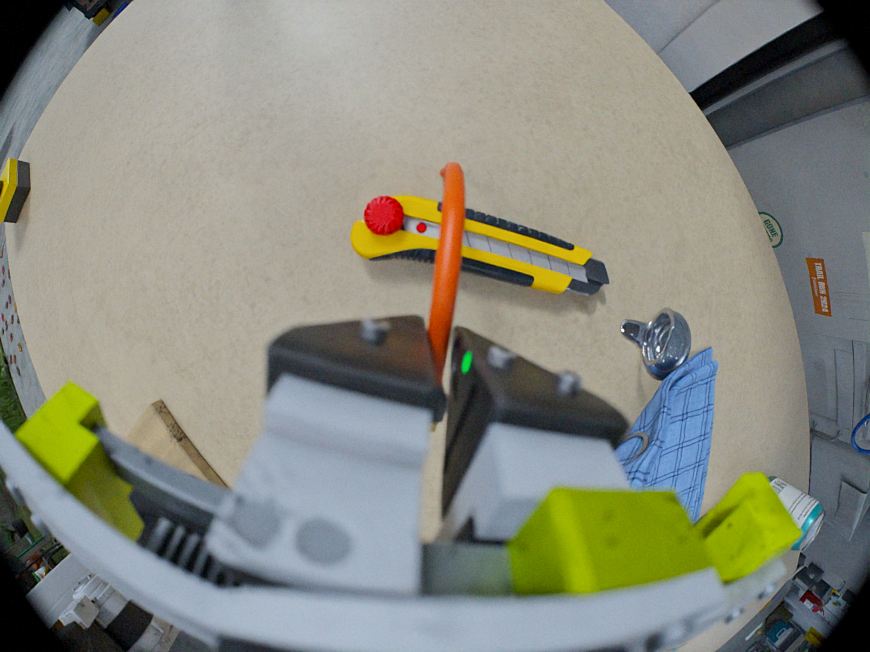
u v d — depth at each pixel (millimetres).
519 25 214
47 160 184
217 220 218
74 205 200
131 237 212
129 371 223
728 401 259
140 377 225
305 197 221
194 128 207
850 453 431
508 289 235
